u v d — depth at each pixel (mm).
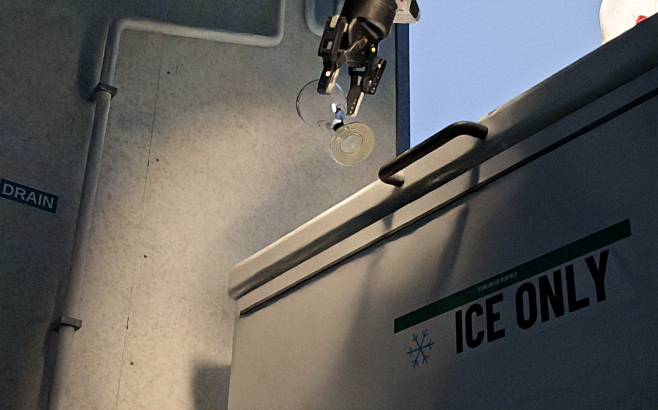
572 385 879
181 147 1699
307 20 1947
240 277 1445
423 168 1153
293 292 1318
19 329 1412
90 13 1687
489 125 1077
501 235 1014
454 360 1015
